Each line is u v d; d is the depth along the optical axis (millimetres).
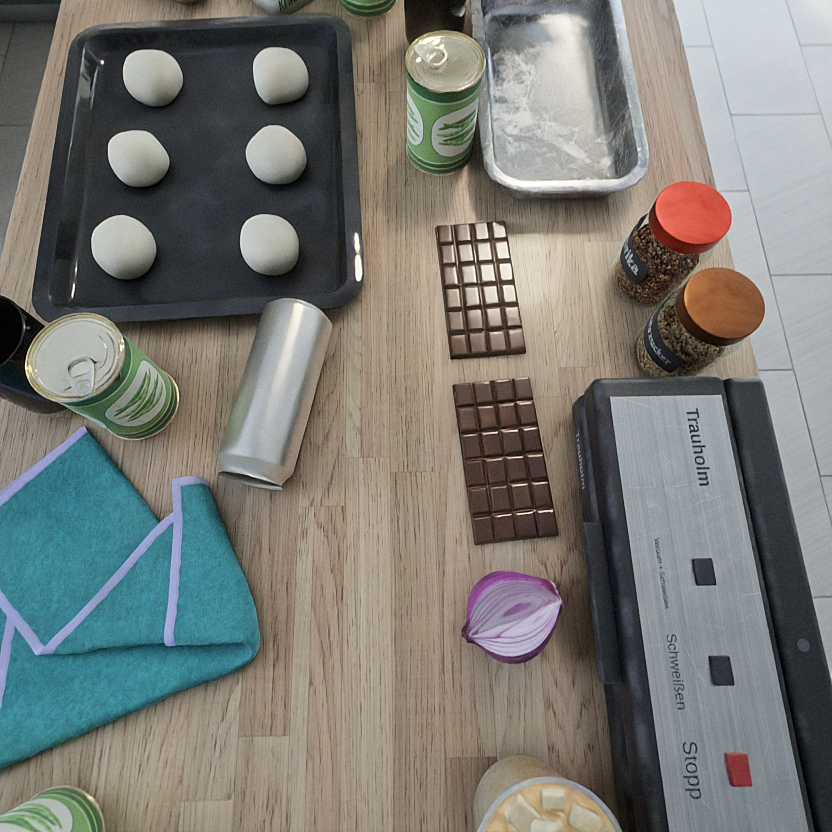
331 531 497
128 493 499
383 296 569
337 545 493
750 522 427
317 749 445
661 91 653
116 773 439
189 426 526
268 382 469
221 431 525
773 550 424
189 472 513
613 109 627
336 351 550
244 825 429
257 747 445
